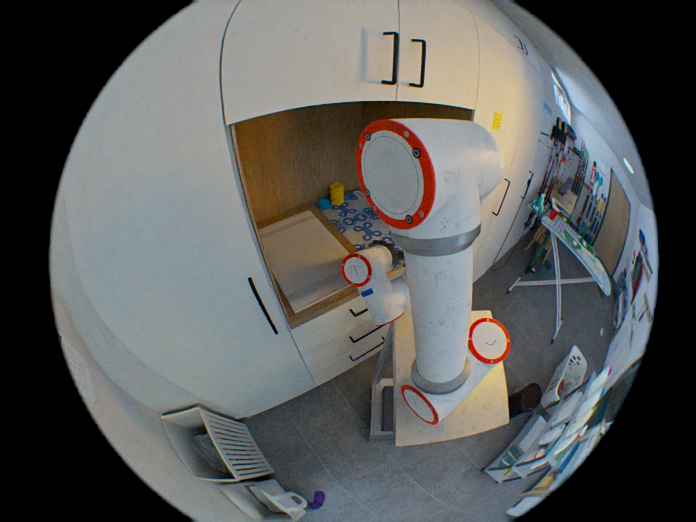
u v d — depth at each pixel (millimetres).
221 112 263
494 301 1850
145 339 397
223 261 444
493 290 1937
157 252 329
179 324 456
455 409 504
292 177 1052
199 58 157
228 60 199
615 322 1171
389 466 983
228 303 521
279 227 1055
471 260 266
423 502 705
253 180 945
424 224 227
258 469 755
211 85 217
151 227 295
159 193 275
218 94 238
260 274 528
